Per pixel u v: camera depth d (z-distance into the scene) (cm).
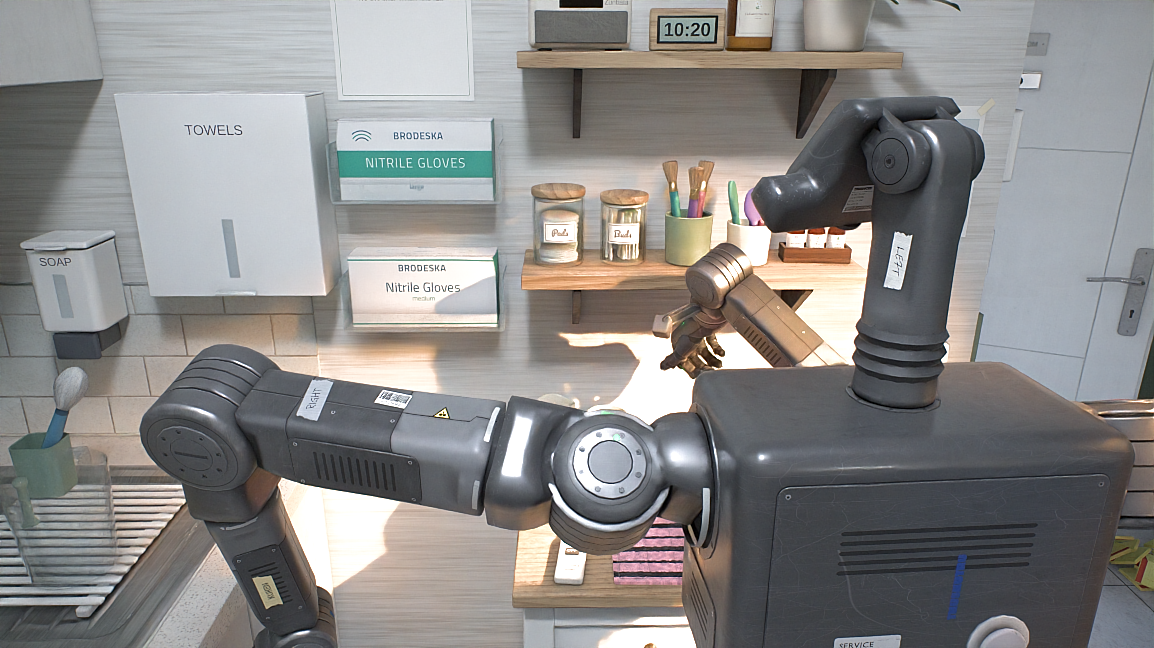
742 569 56.3
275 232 120.3
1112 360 219.5
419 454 61.5
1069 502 56.0
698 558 67.0
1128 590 243.0
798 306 128.7
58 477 118.0
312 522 140.9
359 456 62.4
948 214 55.0
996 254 223.8
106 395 139.2
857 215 62.8
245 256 121.5
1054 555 57.4
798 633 57.7
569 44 110.6
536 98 124.5
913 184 54.3
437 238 131.7
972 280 135.5
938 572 57.0
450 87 123.6
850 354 139.7
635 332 137.7
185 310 134.3
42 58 107.7
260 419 62.8
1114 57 199.2
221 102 113.9
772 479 53.6
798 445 54.4
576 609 111.6
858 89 124.8
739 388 63.6
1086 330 220.0
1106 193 208.5
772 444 54.5
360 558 152.1
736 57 107.3
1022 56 123.5
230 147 116.0
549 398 134.5
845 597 57.0
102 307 125.6
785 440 55.0
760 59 107.4
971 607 58.3
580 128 123.7
